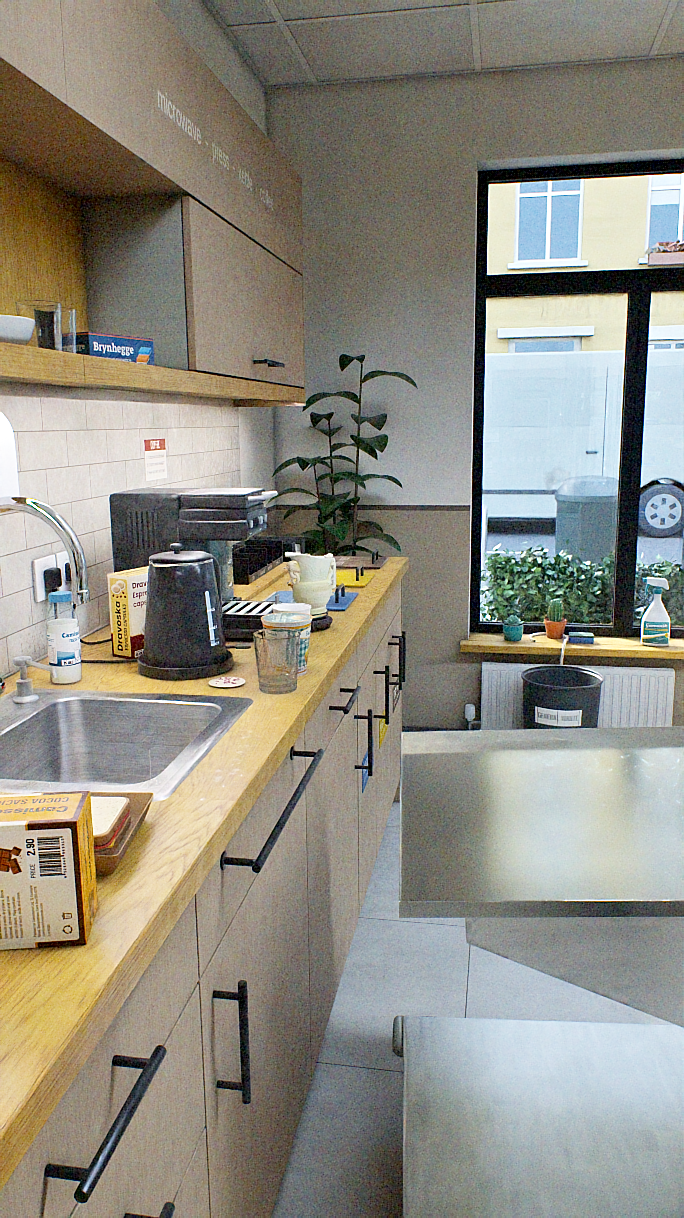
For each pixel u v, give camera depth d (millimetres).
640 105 3245
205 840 1032
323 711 1814
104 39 1519
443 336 3522
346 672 2076
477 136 3359
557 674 3564
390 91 3381
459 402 3561
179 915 939
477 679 3770
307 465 3454
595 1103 1614
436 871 1242
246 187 2356
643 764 1582
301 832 1636
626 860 1247
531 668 3536
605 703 3612
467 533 3657
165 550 1949
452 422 3581
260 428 3507
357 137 3433
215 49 2868
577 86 3268
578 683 3536
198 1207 1102
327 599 2059
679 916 1104
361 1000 2196
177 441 2581
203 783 1196
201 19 2733
